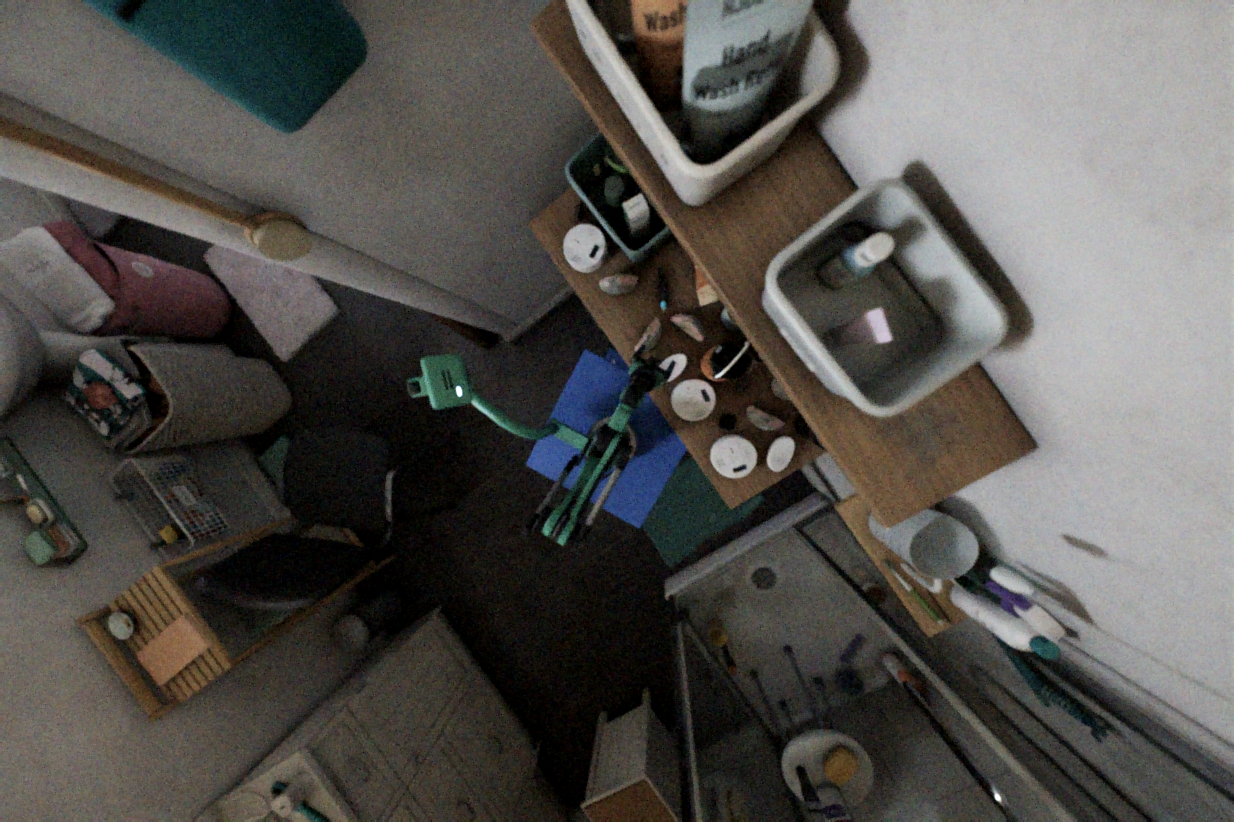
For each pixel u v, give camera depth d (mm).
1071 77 235
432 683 1700
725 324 852
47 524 1280
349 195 640
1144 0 196
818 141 434
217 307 1914
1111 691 605
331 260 736
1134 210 248
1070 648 642
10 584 1182
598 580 1880
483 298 1254
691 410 884
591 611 1904
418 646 1749
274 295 1931
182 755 1263
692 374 910
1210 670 425
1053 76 242
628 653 1902
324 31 389
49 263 1460
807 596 1658
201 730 1329
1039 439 433
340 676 1781
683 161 355
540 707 2006
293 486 1491
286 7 358
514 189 879
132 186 420
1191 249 236
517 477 1878
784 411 891
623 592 1869
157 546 1508
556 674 1971
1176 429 305
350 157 585
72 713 1139
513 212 952
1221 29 182
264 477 2021
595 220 901
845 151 419
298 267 703
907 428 455
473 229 915
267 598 1173
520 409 1836
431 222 810
